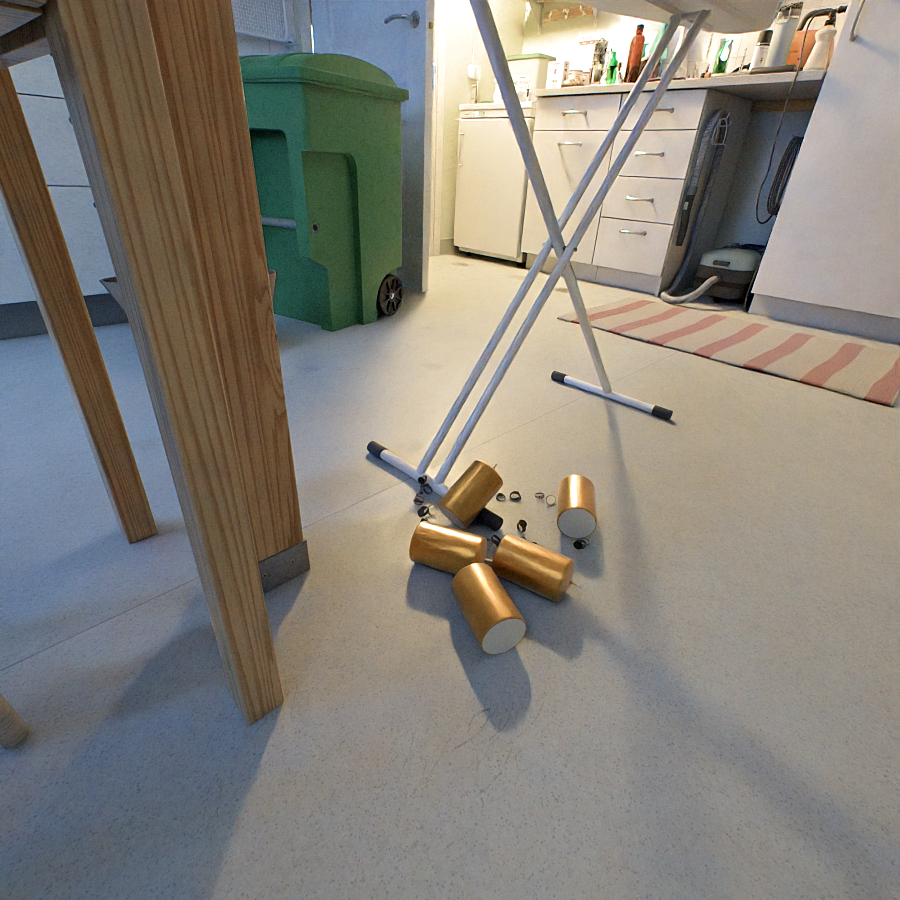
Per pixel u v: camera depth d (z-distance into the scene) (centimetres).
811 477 110.9
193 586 75.5
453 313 216.7
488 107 291.9
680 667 67.0
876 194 191.1
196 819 49.6
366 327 193.3
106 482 77.1
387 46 211.4
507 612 65.1
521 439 120.2
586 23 297.7
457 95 308.2
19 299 156.5
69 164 152.9
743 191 269.7
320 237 168.5
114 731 56.6
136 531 82.6
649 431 126.9
